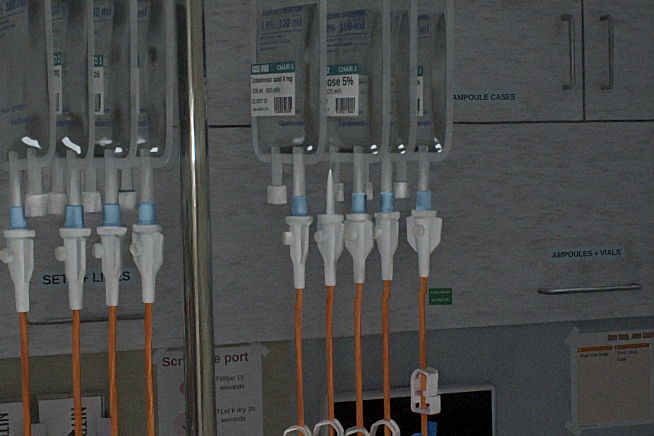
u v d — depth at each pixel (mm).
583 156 2365
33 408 2420
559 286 2360
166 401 2492
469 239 2305
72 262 710
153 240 738
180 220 765
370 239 828
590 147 2368
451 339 2661
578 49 2355
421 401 879
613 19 2373
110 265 726
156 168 2125
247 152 2168
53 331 2084
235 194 2164
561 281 2361
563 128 2351
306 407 2575
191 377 765
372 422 2508
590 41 2361
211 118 2149
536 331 2716
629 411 2787
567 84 2351
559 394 2737
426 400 871
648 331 2793
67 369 2436
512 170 2325
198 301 762
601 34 2367
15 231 701
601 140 2374
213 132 2150
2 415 2334
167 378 2491
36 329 2076
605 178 2380
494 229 2318
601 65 2369
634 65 2389
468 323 2310
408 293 2275
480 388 2577
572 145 2358
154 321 2131
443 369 2658
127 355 2468
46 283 2078
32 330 2074
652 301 2417
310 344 2573
